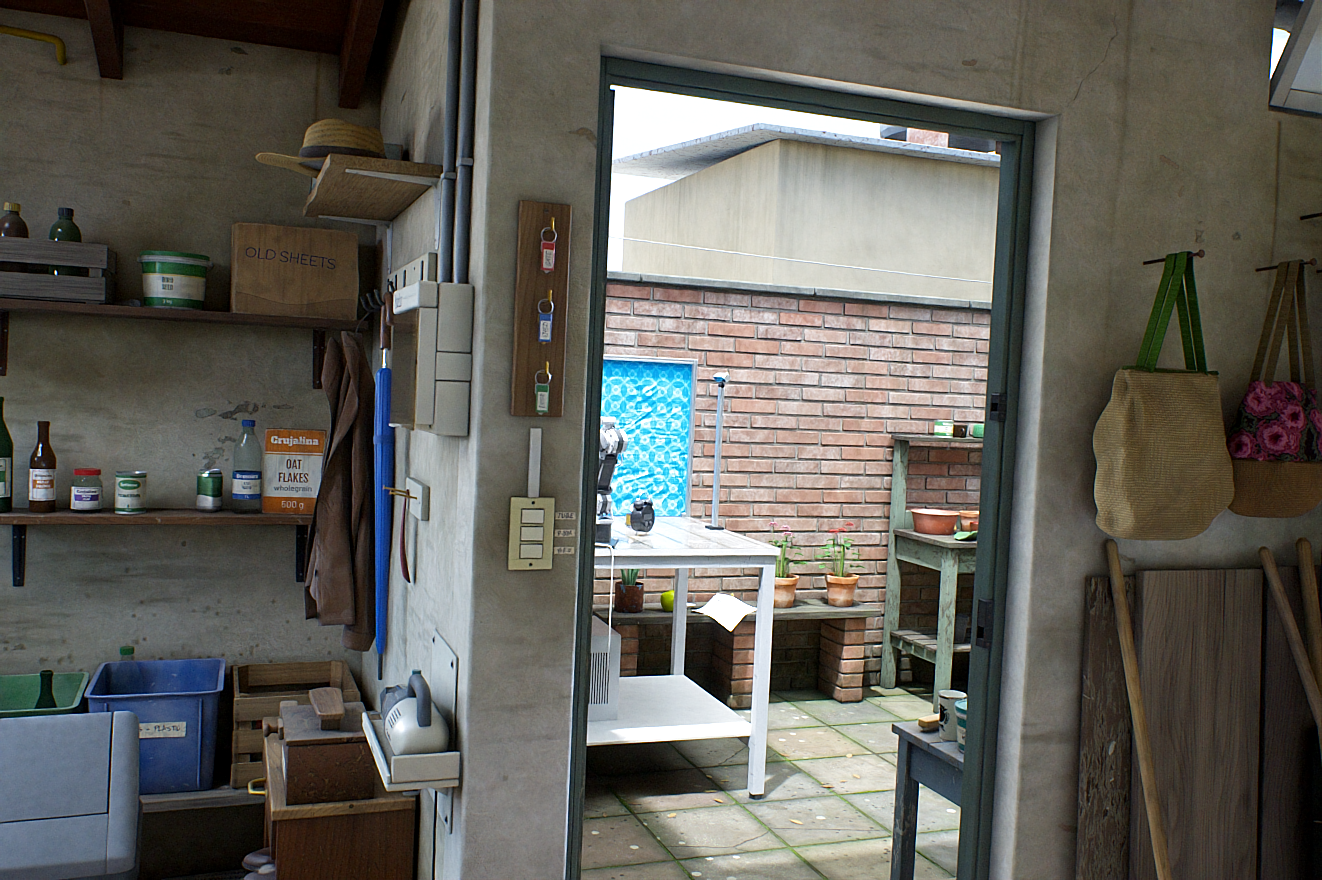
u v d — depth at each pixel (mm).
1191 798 2447
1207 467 2284
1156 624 2410
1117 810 2416
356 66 3064
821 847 3782
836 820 4026
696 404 5474
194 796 2896
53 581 3113
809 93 2190
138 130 3115
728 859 3650
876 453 5836
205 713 2916
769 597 4160
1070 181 2325
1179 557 2489
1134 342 2408
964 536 5520
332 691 2484
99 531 3145
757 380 5575
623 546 4022
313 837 2292
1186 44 2406
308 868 2292
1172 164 2413
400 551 2520
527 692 1992
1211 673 2465
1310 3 2424
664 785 4302
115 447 3146
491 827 1985
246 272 3019
